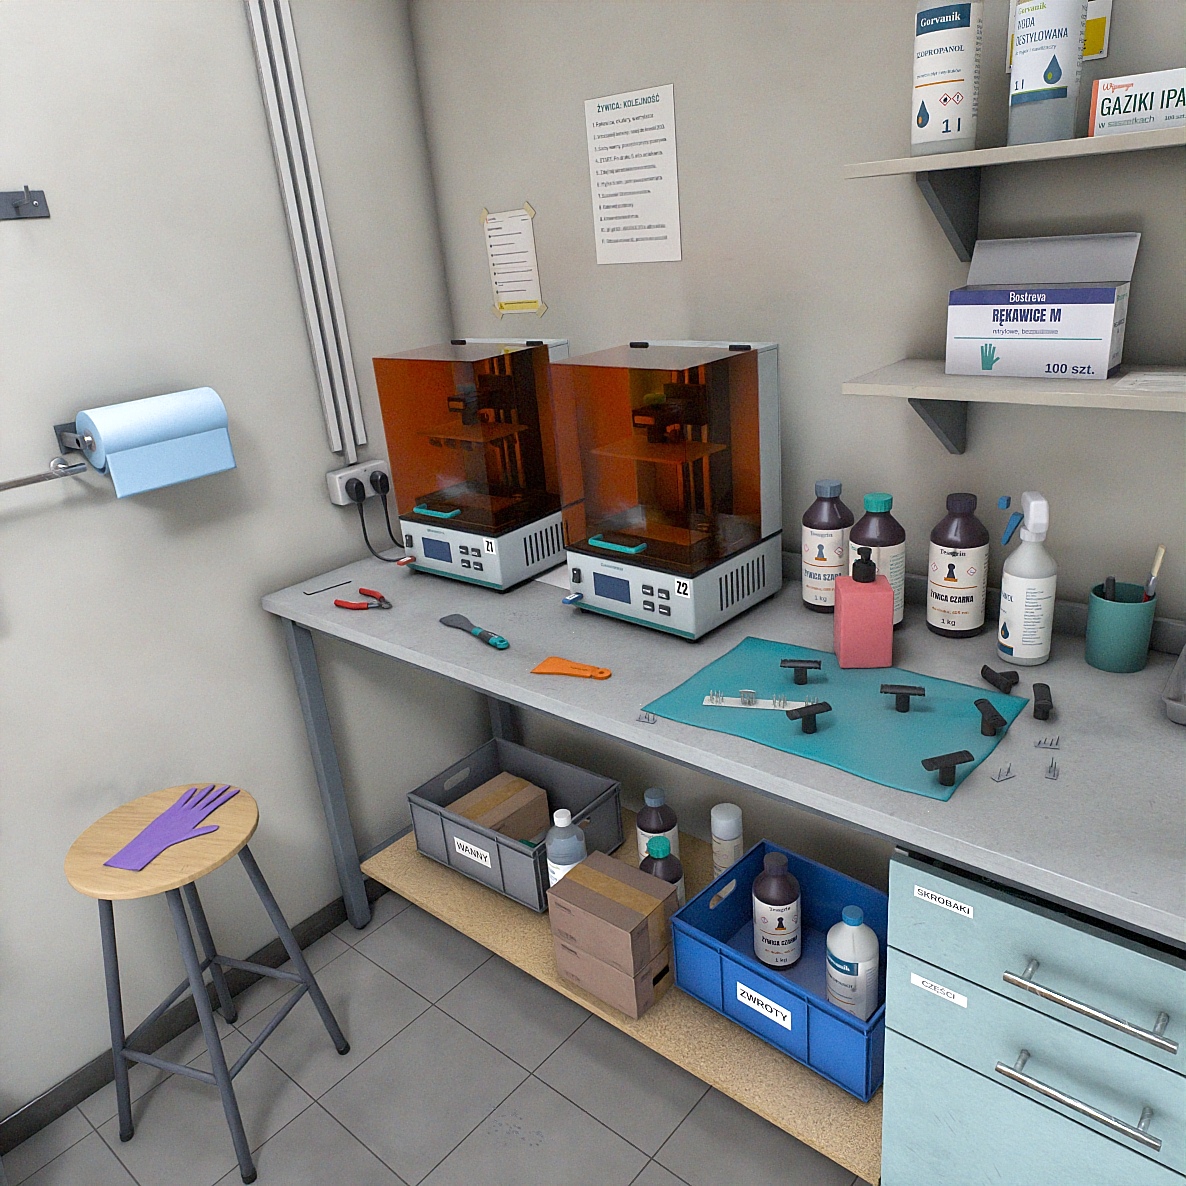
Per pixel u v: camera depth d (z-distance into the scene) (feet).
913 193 4.915
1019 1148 3.895
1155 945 3.756
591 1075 6.170
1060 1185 3.822
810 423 5.735
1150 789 3.723
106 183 5.475
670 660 5.134
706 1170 5.503
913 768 3.982
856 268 5.239
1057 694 4.453
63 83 5.228
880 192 5.021
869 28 4.795
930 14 4.155
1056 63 3.963
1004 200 4.649
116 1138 6.052
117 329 5.656
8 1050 5.935
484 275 7.109
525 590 6.287
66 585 5.696
